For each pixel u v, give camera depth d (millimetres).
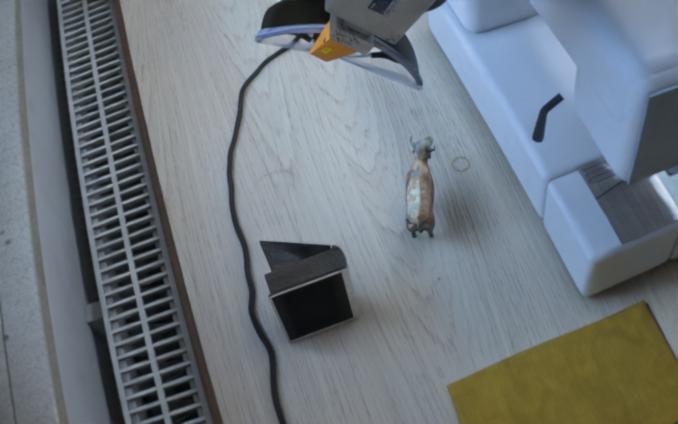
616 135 629
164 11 1109
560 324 775
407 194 820
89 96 1097
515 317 787
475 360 769
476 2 843
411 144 833
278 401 770
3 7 903
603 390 729
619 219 731
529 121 807
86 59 1145
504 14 868
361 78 984
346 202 889
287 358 799
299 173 920
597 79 623
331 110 963
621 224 728
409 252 844
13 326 657
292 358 798
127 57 1157
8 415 611
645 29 582
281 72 1009
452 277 821
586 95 661
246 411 774
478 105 908
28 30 1110
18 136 778
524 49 861
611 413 715
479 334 783
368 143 929
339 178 908
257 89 999
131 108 1070
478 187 875
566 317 778
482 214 856
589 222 736
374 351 790
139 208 977
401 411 752
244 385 789
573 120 800
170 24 1092
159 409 880
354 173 909
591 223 735
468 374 762
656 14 589
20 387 624
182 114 995
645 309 766
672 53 567
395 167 905
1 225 719
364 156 919
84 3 1214
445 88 957
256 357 804
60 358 789
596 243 723
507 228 842
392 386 767
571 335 765
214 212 907
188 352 862
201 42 1061
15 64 840
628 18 590
